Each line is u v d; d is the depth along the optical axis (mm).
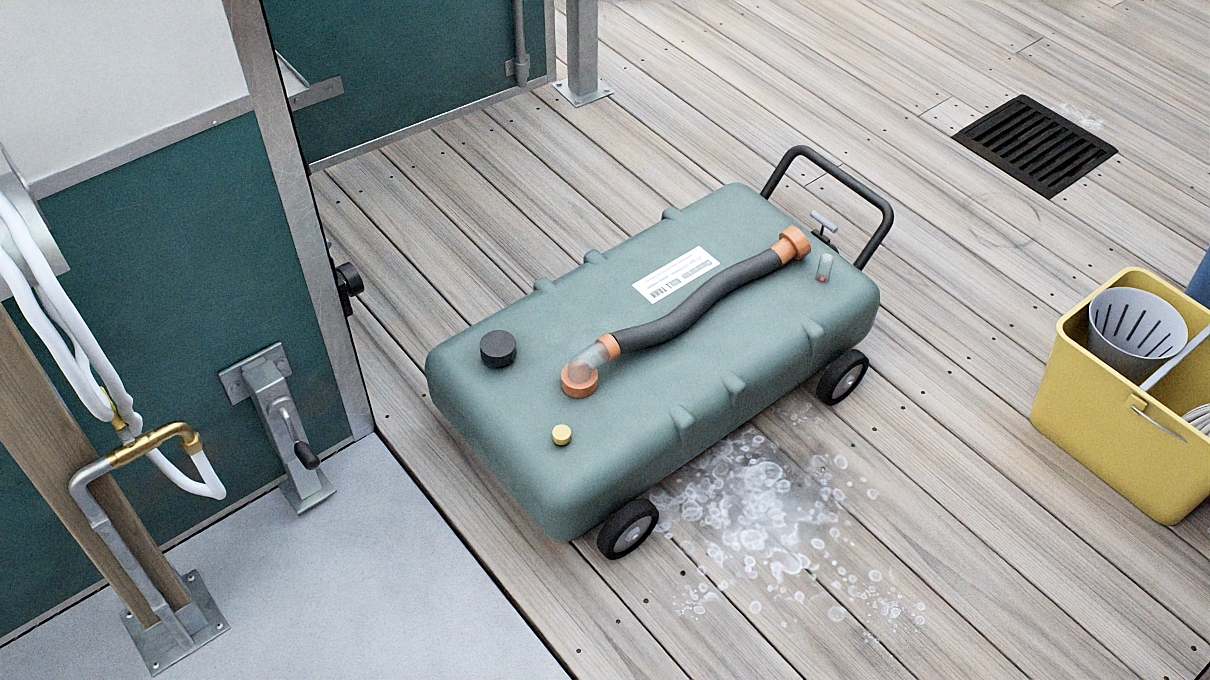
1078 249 2323
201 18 1248
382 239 2321
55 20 1137
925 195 2436
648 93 2686
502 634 1710
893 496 1892
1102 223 2381
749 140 2564
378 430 1992
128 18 1190
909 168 2500
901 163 2512
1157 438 1742
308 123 2326
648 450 1711
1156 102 2690
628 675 1666
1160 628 1725
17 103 1166
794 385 1927
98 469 1315
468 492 1889
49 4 1123
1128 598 1761
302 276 1616
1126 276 1908
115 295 1412
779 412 2015
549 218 2371
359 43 2266
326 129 2365
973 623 1731
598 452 1685
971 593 1766
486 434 1736
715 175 2475
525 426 1718
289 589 1758
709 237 2018
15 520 1541
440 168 2483
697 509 1871
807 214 2388
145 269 1418
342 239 2320
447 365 1807
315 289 1647
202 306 1523
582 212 2385
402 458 1939
